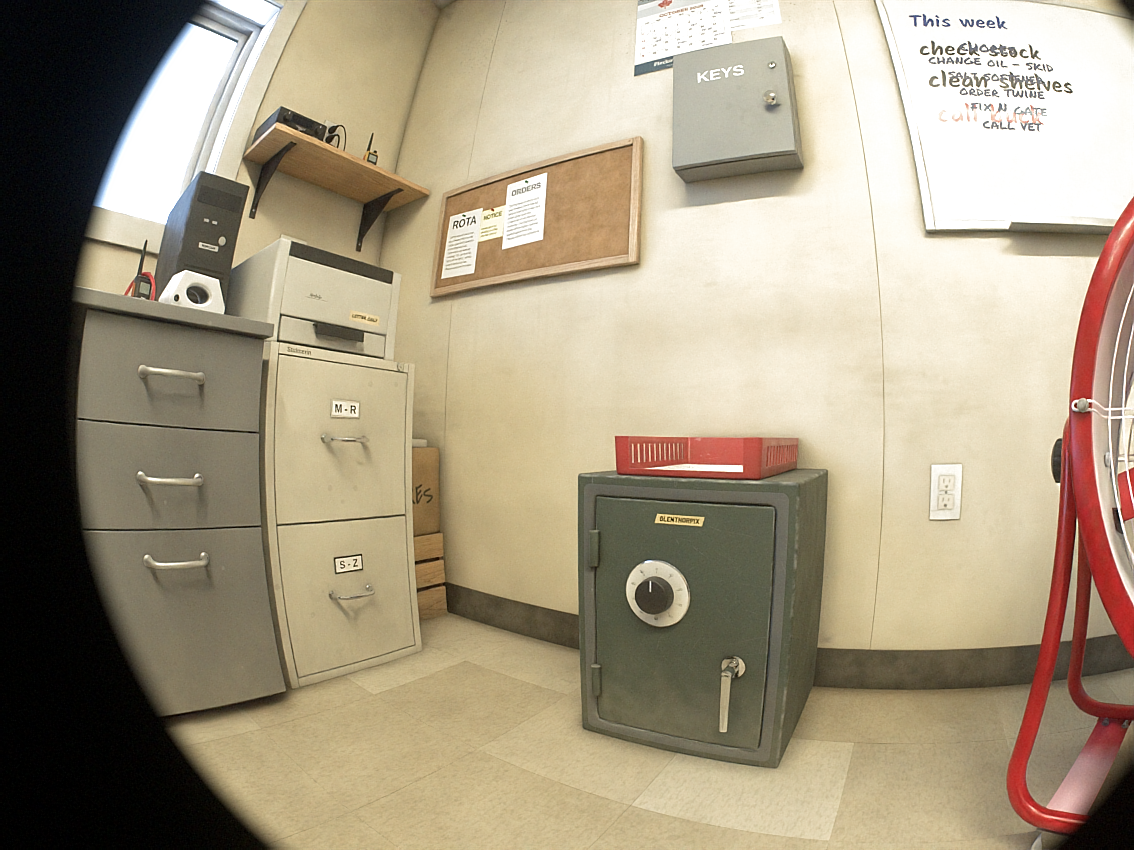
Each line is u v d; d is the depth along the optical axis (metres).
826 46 1.178
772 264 1.205
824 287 1.154
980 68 0.995
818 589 1.032
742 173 1.239
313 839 0.393
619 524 0.896
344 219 1.622
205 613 0.614
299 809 0.445
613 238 1.360
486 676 1.094
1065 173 0.909
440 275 1.613
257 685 0.680
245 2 1.018
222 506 0.692
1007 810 0.474
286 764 0.542
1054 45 0.897
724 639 0.807
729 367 1.229
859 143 1.136
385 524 1.129
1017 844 0.387
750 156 1.152
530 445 1.431
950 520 1.003
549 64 1.548
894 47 1.086
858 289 1.123
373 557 1.084
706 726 0.802
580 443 1.368
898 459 1.062
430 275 1.656
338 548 0.994
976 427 0.997
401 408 1.198
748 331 1.217
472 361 1.541
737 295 1.234
